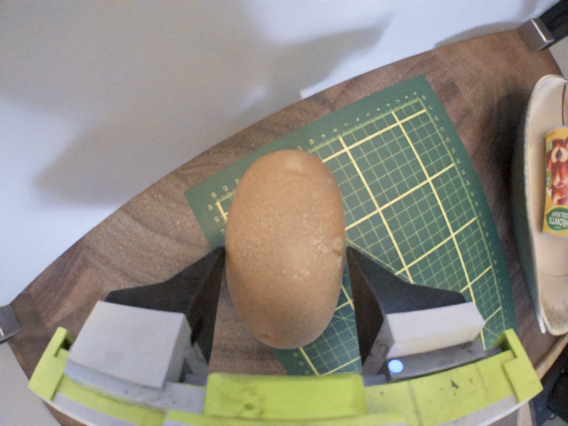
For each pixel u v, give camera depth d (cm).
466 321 7.0
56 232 14.6
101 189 14.1
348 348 18.6
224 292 18.9
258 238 12.4
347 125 18.4
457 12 12.1
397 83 18.3
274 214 12.5
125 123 9.9
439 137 18.3
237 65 10.6
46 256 16.9
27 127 5.7
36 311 19.3
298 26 9.6
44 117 6.0
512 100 18.4
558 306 14.0
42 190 9.4
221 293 18.9
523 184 12.4
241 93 13.4
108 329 6.8
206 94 11.7
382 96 18.4
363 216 18.5
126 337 6.7
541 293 14.9
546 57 18.1
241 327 18.9
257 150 18.5
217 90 11.9
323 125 18.4
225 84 11.7
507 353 6.4
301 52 11.9
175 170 18.9
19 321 19.4
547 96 13.9
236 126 17.6
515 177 13.7
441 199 18.4
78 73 5.6
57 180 9.8
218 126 16.0
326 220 12.9
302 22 9.4
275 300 12.1
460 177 18.3
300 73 14.3
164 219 18.9
